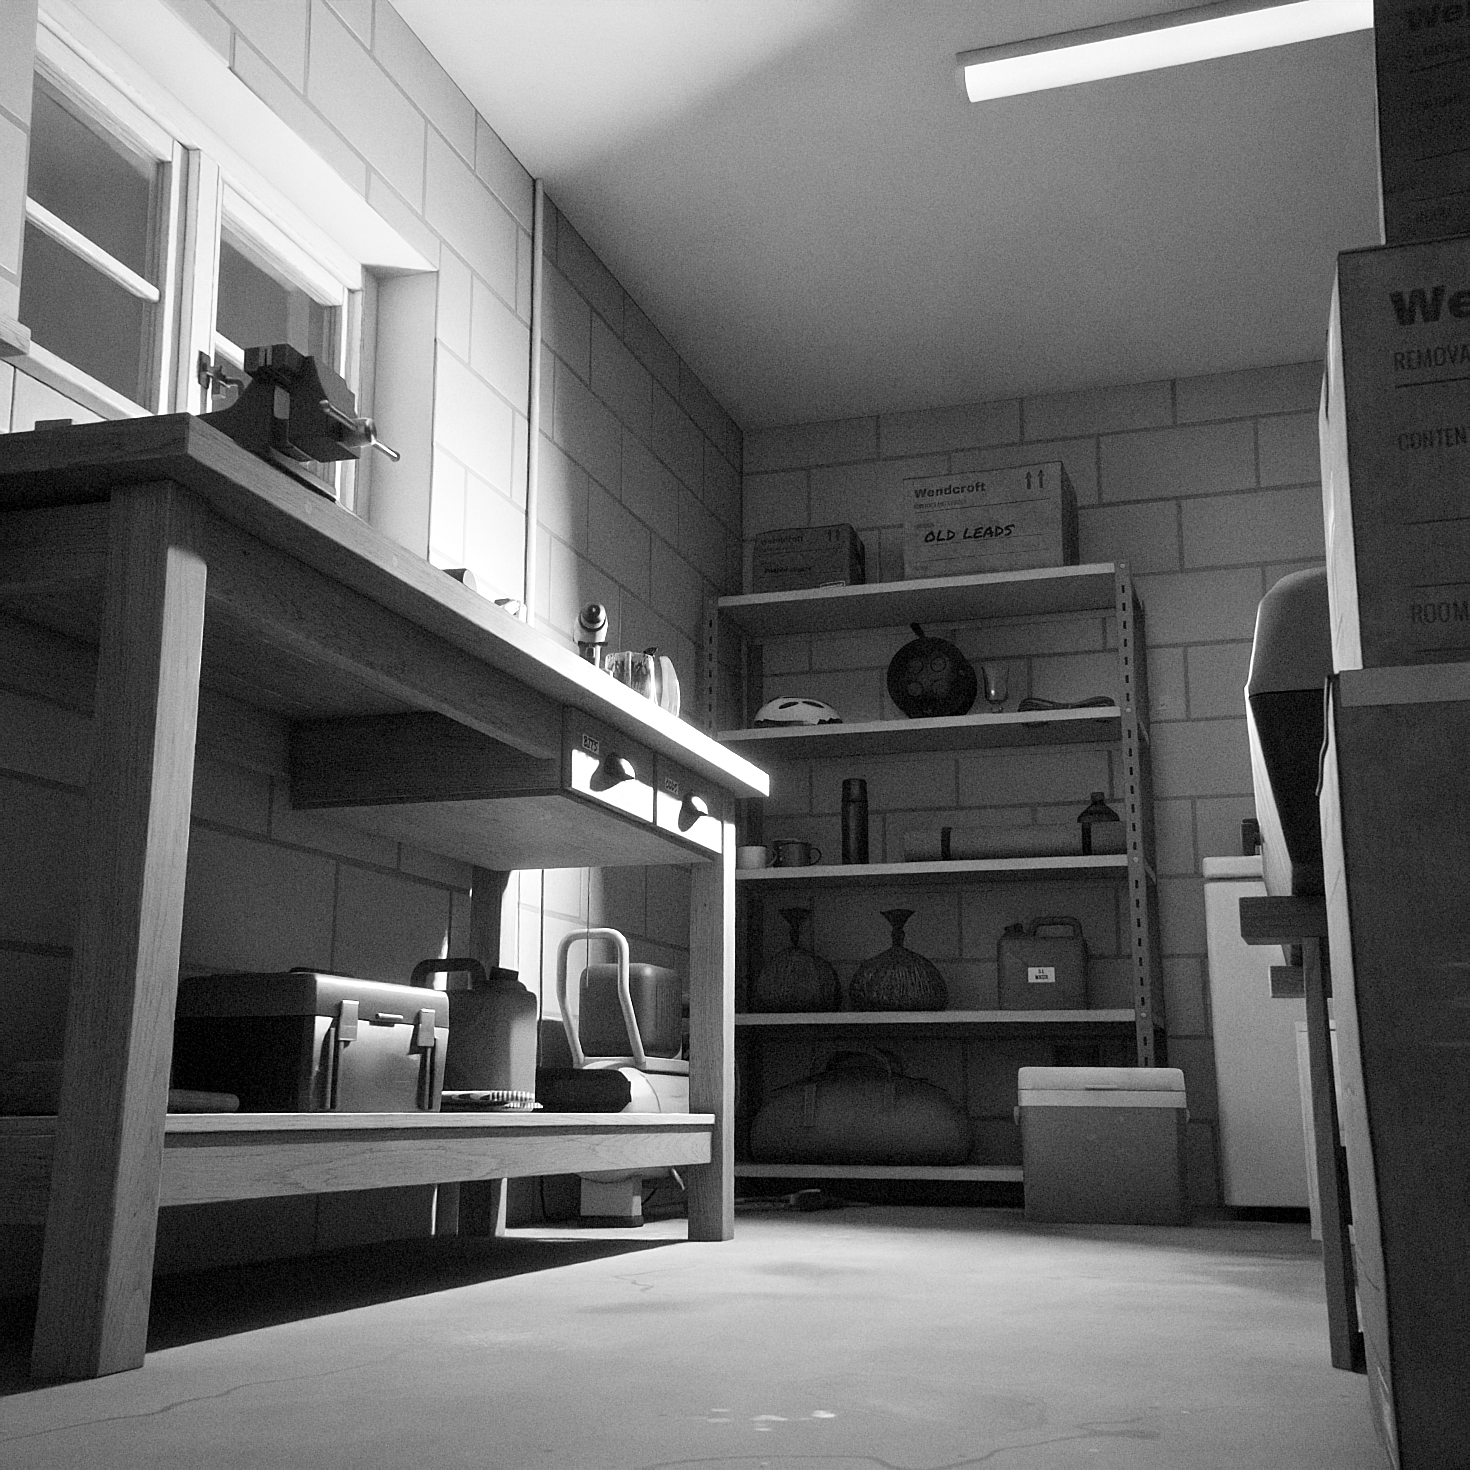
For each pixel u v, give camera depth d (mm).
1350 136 4125
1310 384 5297
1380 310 1305
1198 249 4631
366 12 3537
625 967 3761
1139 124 4059
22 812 2444
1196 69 3858
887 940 5336
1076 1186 4064
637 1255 3017
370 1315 2128
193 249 3168
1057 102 3969
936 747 5337
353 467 3650
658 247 4605
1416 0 1392
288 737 2927
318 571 2134
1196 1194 4942
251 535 2001
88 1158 1702
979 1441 1301
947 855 4933
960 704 5203
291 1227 3010
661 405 5071
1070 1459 1239
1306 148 4170
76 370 2539
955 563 5084
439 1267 2799
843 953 5368
